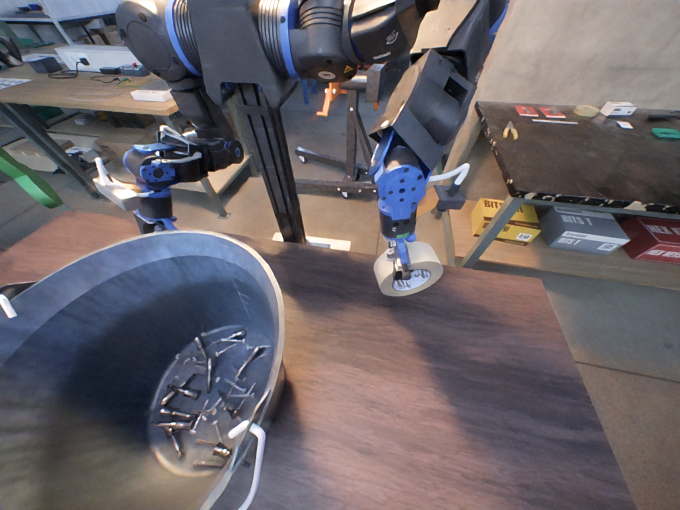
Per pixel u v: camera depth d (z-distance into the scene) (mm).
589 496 311
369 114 3083
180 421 350
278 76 392
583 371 1104
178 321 400
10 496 207
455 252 1336
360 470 329
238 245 291
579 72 1040
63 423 270
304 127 2862
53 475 239
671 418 988
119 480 276
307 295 507
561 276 1439
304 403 381
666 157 816
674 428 967
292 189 636
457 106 260
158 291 351
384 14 286
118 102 1256
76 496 237
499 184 1522
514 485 318
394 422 363
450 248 1378
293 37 342
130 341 351
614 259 1286
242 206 1919
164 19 359
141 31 370
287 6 330
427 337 445
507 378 399
